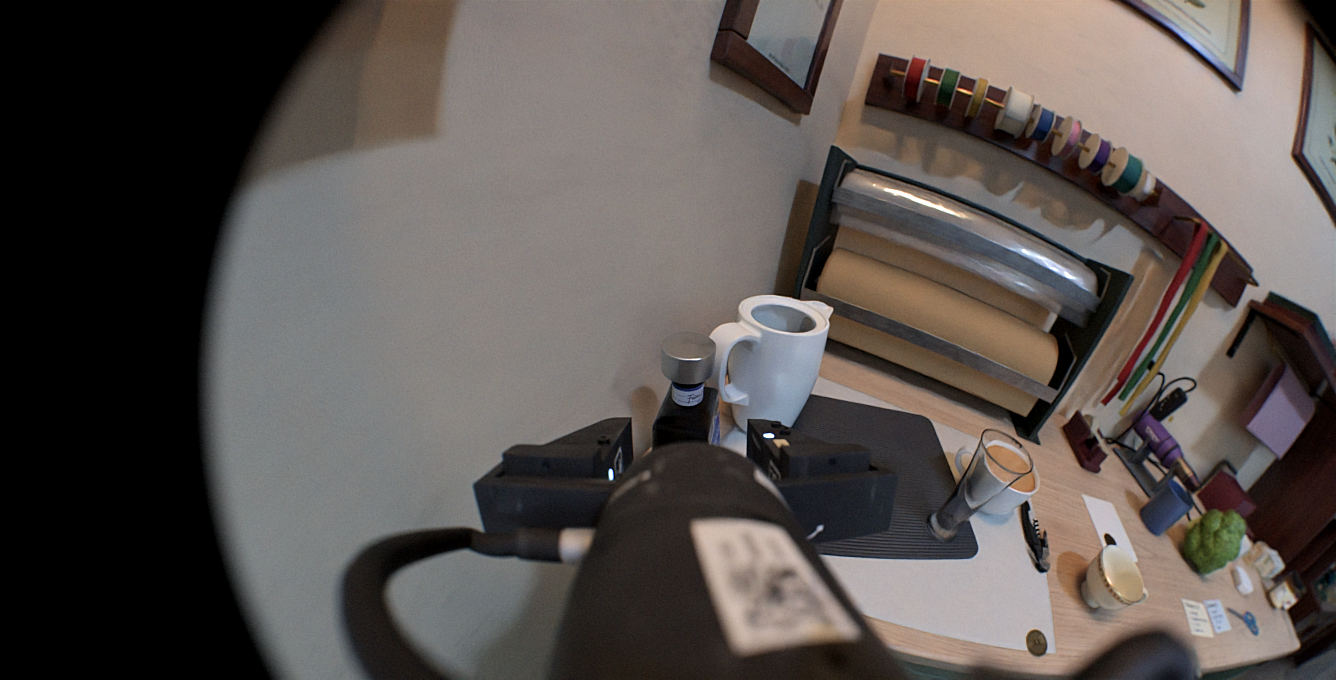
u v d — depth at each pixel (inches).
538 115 4.19
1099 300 17.23
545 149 4.89
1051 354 20.32
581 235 7.30
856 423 18.97
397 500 3.49
